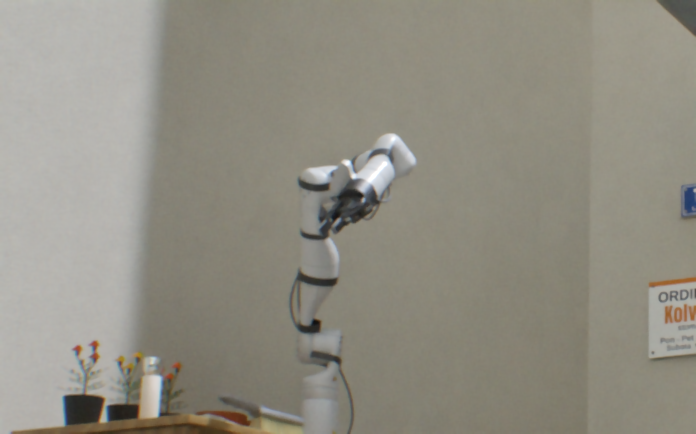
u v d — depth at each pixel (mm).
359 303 5197
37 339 4049
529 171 6213
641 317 6379
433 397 5486
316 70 5151
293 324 4904
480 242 5855
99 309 4238
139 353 4097
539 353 6114
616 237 6509
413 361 5412
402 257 5430
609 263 6494
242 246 4748
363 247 5251
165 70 4559
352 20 5348
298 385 4889
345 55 5292
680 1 5592
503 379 5876
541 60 6395
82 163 4249
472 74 5945
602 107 6681
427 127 5651
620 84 6672
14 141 4062
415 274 5482
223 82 4763
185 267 4533
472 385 5699
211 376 4570
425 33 5711
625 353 6370
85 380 3941
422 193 5576
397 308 5371
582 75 6672
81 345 4170
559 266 6322
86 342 4186
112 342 4263
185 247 4542
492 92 6050
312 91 5120
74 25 4283
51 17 4217
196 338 4536
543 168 6307
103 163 4313
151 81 4506
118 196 4345
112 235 4309
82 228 4221
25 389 3997
